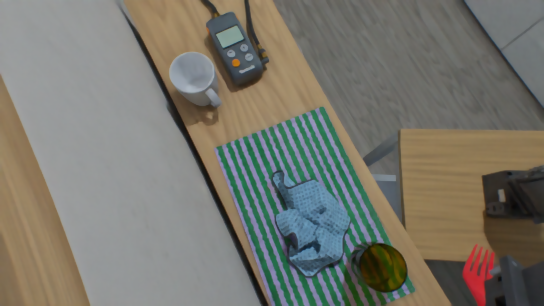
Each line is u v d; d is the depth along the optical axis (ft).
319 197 1.878
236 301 1.380
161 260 0.805
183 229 1.110
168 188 1.176
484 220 2.293
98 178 0.698
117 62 1.415
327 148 2.056
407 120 5.021
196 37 2.239
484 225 2.286
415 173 2.363
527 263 2.236
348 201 1.982
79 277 0.349
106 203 0.676
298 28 5.364
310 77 2.179
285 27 2.259
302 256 1.826
